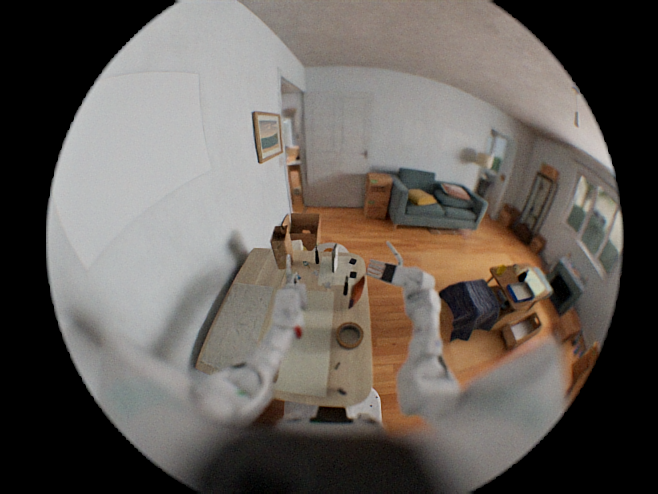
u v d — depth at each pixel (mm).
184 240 521
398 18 409
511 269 1190
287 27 586
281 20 468
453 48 569
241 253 986
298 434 59
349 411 500
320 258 966
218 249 756
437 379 268
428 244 2223
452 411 120
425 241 2279
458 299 1200
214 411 141
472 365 886
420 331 373
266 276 848
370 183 2351
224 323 603
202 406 121
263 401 244
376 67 1577
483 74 753
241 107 729
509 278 1102
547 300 1087
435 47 678
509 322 984
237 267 939
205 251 656
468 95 1551
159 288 379
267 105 1028
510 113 1351
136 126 186
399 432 52
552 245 1497
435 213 2205
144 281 315
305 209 3012
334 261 824
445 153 2335
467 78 1051
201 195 601
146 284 322
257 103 883
